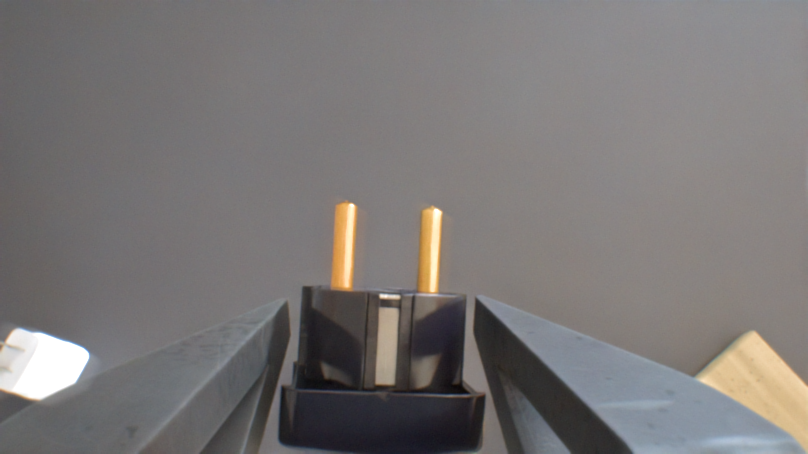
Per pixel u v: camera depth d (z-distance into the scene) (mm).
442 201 458
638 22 512
